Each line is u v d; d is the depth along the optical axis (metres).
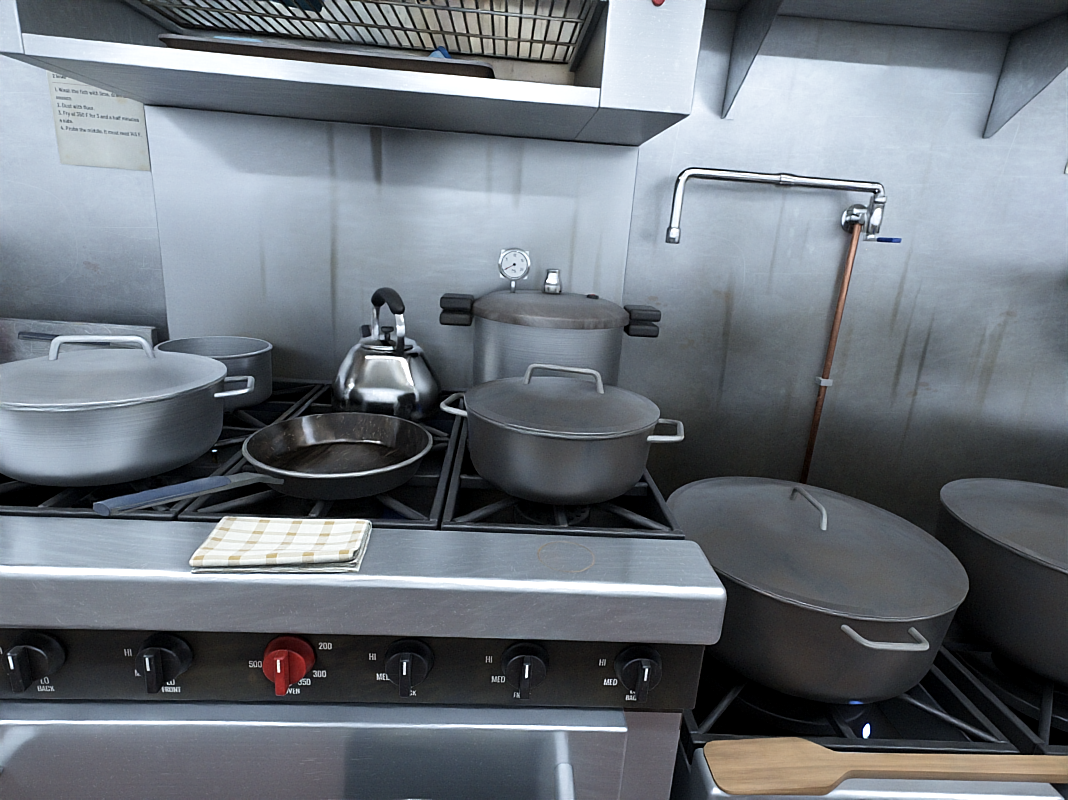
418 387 1.027
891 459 1.474
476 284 1.209
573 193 1.168
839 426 1.444
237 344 1.157
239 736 0.654
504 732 0.669
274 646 0.633
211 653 0.647
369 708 0.680
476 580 0.598
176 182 1.132
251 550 0.597
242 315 1.205
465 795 0.691
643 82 0.819
